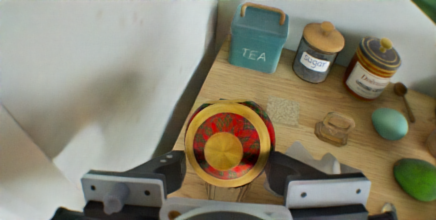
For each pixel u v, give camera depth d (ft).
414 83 1.842
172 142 1.763
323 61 1.613
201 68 1.993
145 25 0.937
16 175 0.429
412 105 1.749
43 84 0.523
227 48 1.957
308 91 1.745
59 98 0.592
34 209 0.497
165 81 1.321
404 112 1.698
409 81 1.848
